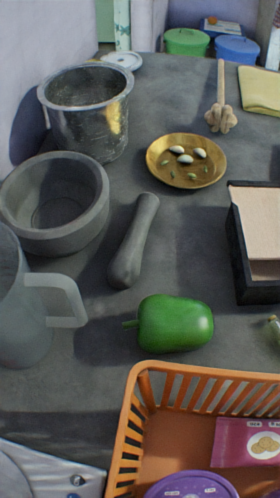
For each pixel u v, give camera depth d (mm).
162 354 412
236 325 430
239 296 432
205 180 559
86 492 297
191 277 467
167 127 634
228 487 253
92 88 576
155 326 367
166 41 1896
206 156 590
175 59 788
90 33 761
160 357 410
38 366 403
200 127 635
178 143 604
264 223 456
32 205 497
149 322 371
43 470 308
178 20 2369
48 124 647
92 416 372
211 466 316
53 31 556
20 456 315
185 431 358
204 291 456
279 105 661
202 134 623
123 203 536
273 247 436
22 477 296
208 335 377
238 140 616
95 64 537
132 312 442
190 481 261
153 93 698
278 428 314
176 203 535
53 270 475
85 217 414
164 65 769
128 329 398
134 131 628
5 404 375
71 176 500
